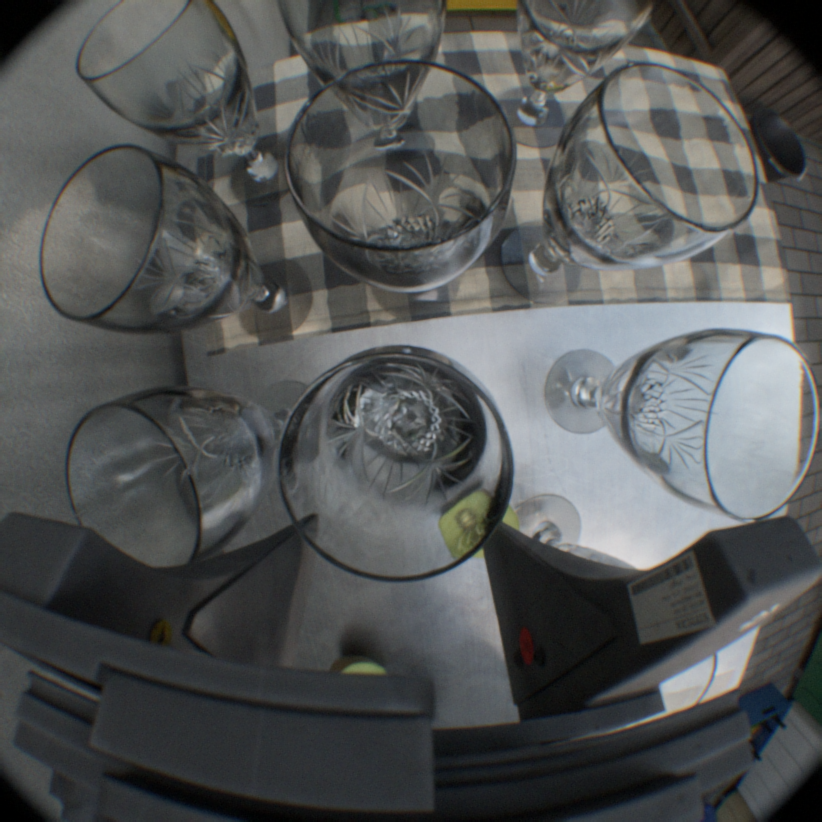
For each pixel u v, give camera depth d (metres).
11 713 0.096
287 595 0.107
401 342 0.292
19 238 0.148
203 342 0.300
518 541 0.107
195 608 0.058
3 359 0.146
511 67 0.250
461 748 0.056
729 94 0.228
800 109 0.692
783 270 0.257
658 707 0.057
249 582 0.080
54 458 0.183
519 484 0.303
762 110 0.724
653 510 0.301
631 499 0.300
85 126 0.183
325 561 0.321
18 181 0.137
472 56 0.250
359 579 0.322
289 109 0.266
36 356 0.172
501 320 0.286
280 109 0.266
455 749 0.056
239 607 0.074
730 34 0.526
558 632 0.075
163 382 0.313
